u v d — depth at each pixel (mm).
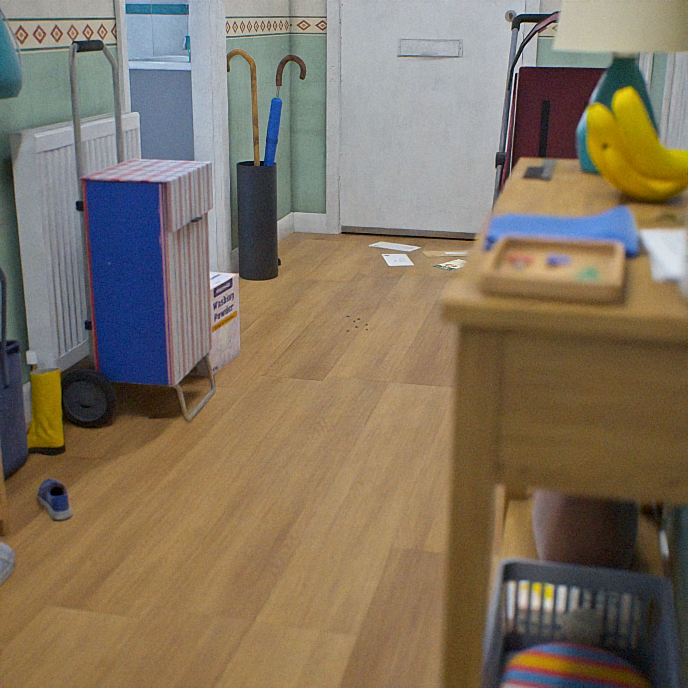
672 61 2677
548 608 1458
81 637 1781
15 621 1826
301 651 1747
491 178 4785
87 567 2005
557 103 3537
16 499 2280
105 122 2820
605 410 906
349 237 4953
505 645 1440
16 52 2332
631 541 1588
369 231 4990
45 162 2536
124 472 2418
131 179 2474
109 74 3041
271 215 4087
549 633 1467
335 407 2825
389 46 4711
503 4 4544
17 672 1686
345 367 3144
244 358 3217
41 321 2621
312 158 4953
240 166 4026
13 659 1719
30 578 1964
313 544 2098
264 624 1823
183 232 2610
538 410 920
